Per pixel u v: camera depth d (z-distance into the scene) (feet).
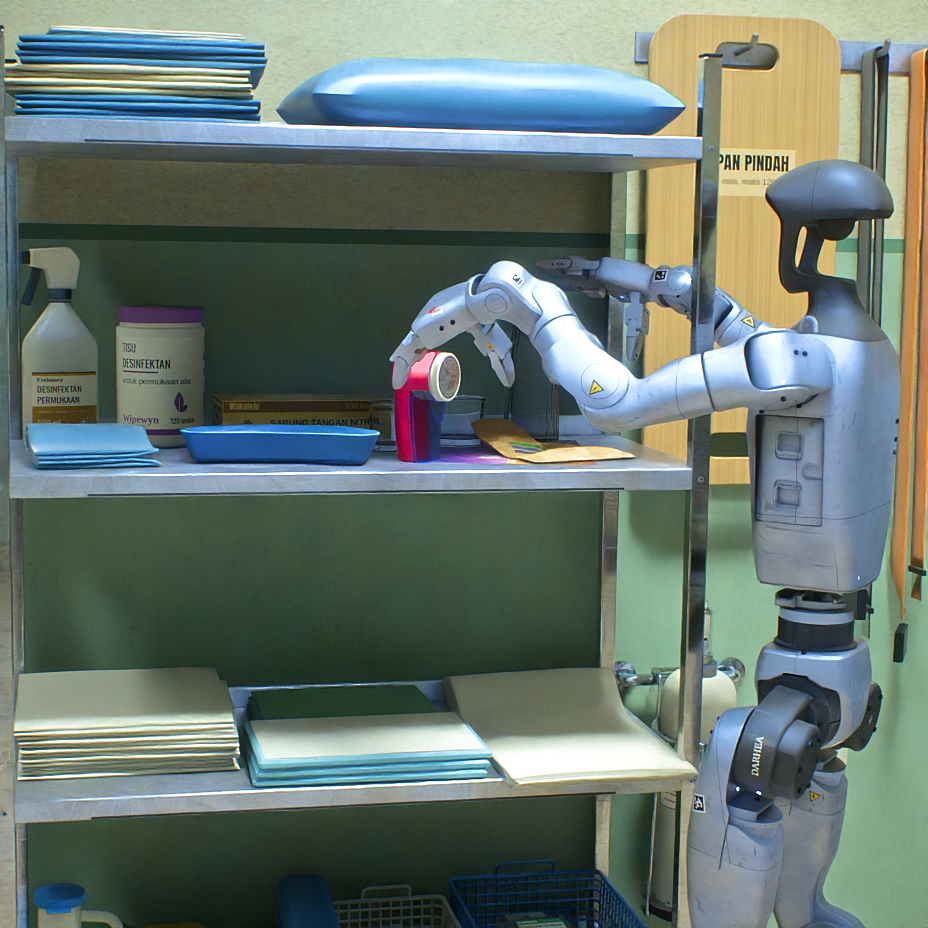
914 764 9.535
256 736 7.668
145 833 8.717
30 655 8.498
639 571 9.081
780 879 7.295
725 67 8.855
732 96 8.704
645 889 9.301
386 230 8.604
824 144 8.827
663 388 6.318
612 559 8.871
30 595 8.464
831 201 6.465
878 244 8.960
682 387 6.294
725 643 9.226
